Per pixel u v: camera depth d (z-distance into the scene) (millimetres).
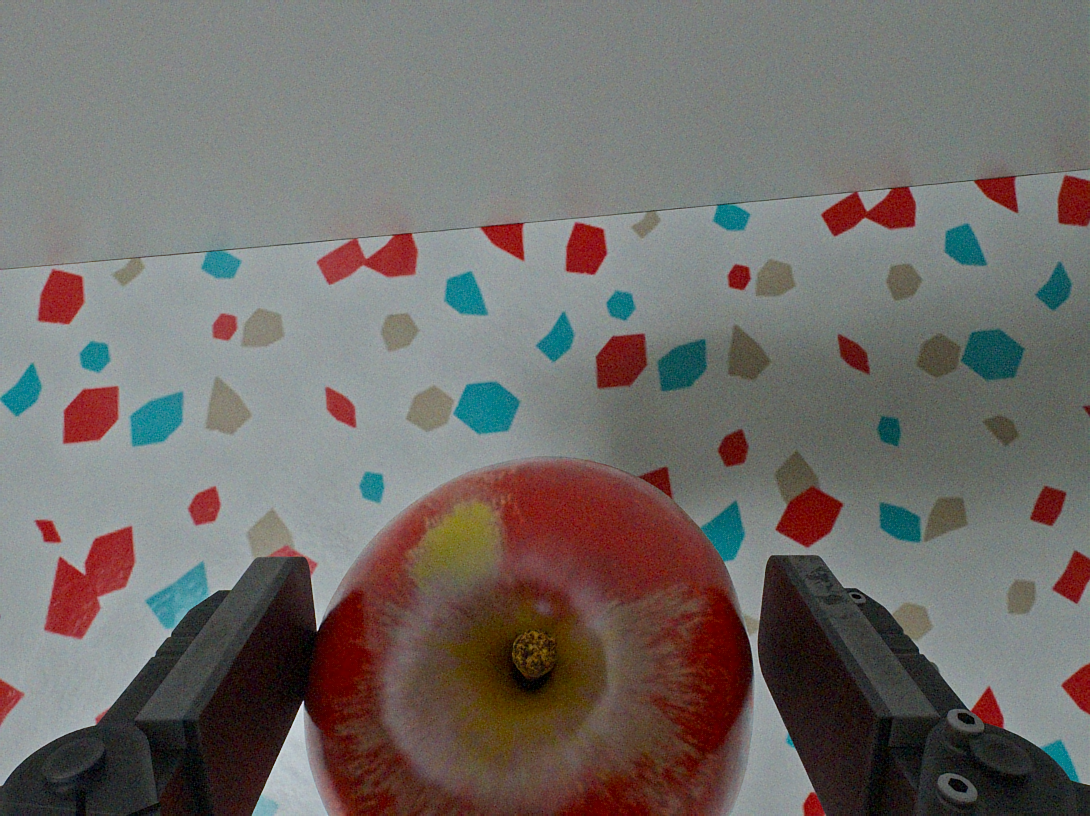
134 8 145
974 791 63
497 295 280
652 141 226
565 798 89
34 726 257
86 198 224
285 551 267
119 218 240
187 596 264
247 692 88
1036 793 65
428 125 202
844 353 283
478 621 99
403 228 275
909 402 282
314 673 105
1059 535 279
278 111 187
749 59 187
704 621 99
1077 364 286
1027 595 276
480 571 101
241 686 86
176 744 76
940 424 282
